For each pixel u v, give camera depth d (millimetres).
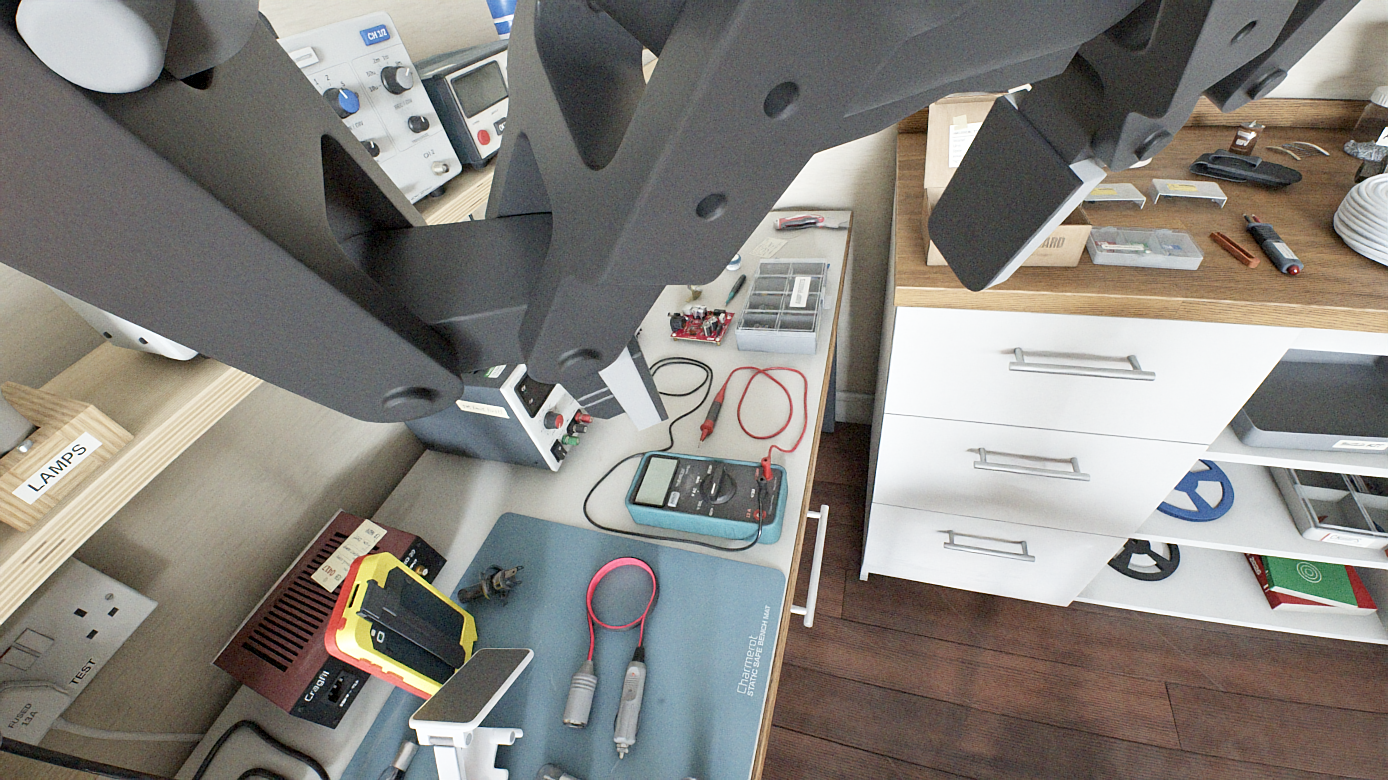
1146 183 667
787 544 536
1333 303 446
